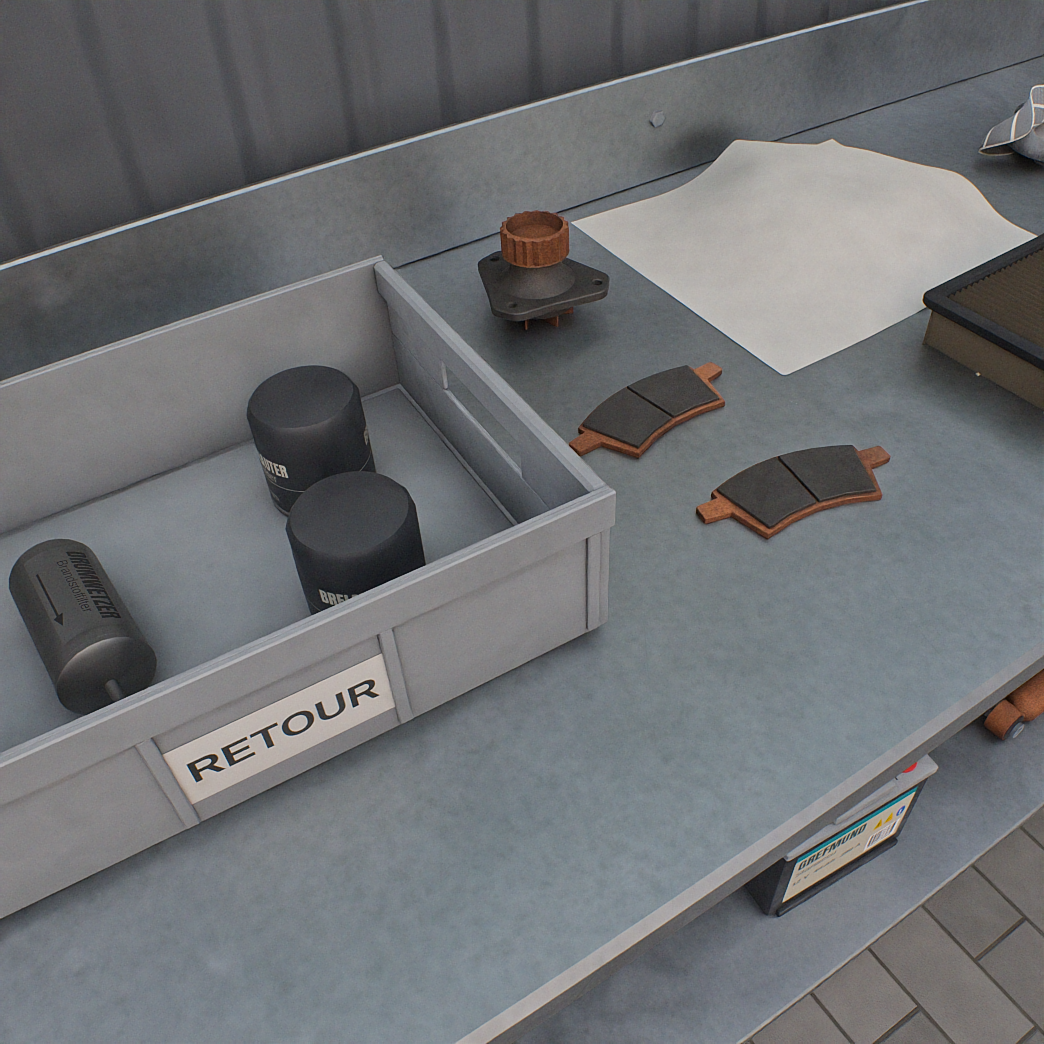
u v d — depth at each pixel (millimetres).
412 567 558
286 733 493
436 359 668
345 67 827
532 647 561
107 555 649
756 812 500
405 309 666
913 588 604
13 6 666
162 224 772
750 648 577
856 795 519
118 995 446
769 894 1028
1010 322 736
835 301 830
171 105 768
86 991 448
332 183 833
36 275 741
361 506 547
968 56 1186
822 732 533
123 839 478
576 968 449
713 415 738
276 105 815
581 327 833
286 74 803
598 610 567
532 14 892
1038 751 1191
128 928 470
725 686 558
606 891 474
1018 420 717
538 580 524
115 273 775
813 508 652
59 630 533
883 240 849
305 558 534
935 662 562
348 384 636
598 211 986
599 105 934
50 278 748
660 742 534
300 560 541
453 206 914
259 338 683
